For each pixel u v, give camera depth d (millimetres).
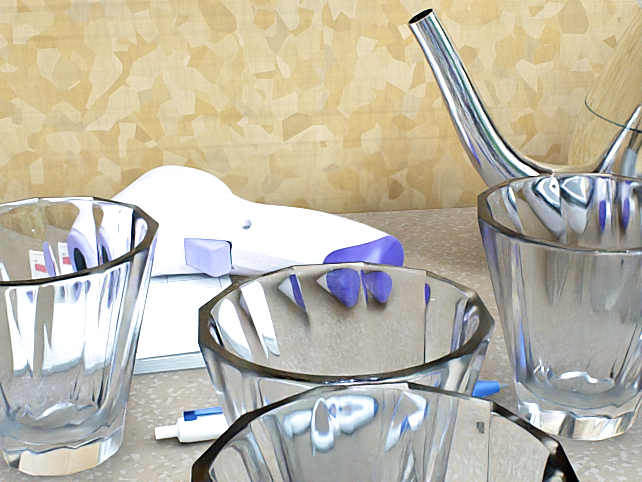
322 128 634
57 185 633
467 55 626
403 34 618
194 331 472
